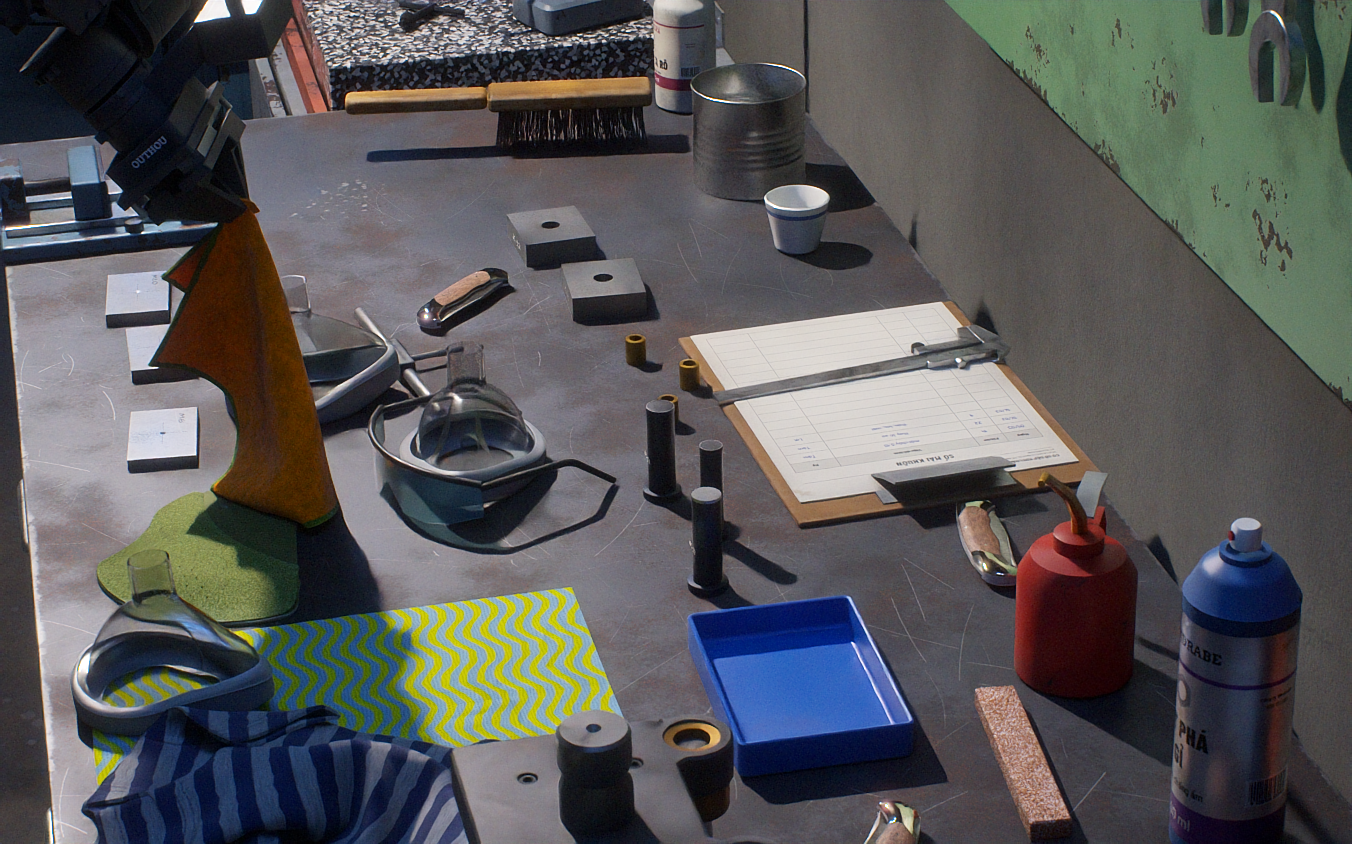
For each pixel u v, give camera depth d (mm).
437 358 2346
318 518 2085
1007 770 1785
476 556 2058
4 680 3571
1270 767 1681
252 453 2138
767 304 2422
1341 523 1973
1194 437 2214
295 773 1731
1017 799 1763
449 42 3026
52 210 2579
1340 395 1859
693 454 2188
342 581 2032
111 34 2008
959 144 2694
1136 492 2349
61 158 2750
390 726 1864
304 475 2081
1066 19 2267
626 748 1479
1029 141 2502
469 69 2998
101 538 2094
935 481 2130
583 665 1924
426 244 2550
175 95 2012
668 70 2798
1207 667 1657
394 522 2105
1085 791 1783
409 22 3053
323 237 2569
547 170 2695
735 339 2351
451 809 1722
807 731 1842
